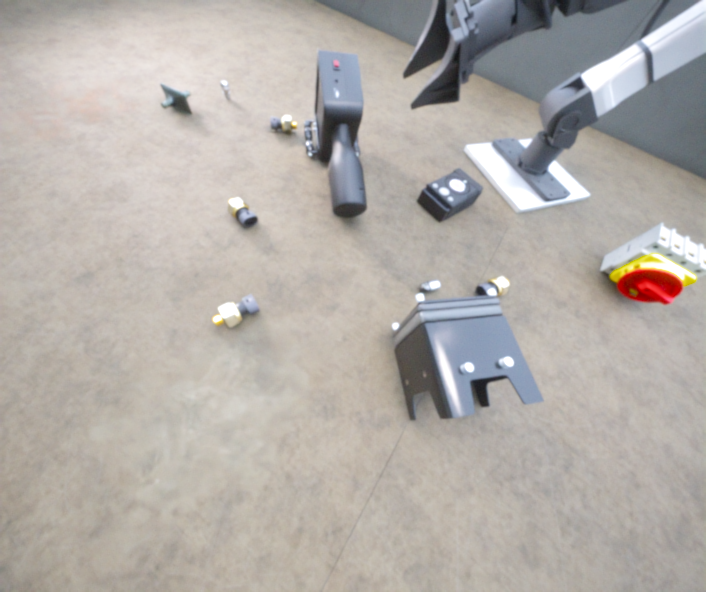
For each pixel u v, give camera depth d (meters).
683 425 0.337
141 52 0.588
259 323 0.321
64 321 0.290
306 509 0.241
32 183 0.374
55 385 0.260
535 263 0.442
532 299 0.402
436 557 0.238
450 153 0.569
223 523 0.229
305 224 0.410
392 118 0.606
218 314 0.301
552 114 0.440
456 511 0.257
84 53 0.554
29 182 0.374
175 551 0.216
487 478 0.275
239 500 0.238
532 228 0.485
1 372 0.259
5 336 0.275
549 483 0.281
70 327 0.288
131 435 0.249
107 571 0.206
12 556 0.202
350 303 0.353
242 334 0.312
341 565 0.226
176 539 0.220
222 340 0.305
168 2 0.740
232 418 0.268
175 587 0.207
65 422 0.247
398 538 0.241
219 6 0.778
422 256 0.413
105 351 0.281
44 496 0.221
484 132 0.637
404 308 0.362
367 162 0.511
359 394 0.298
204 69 0.592
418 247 0.421
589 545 0.259
